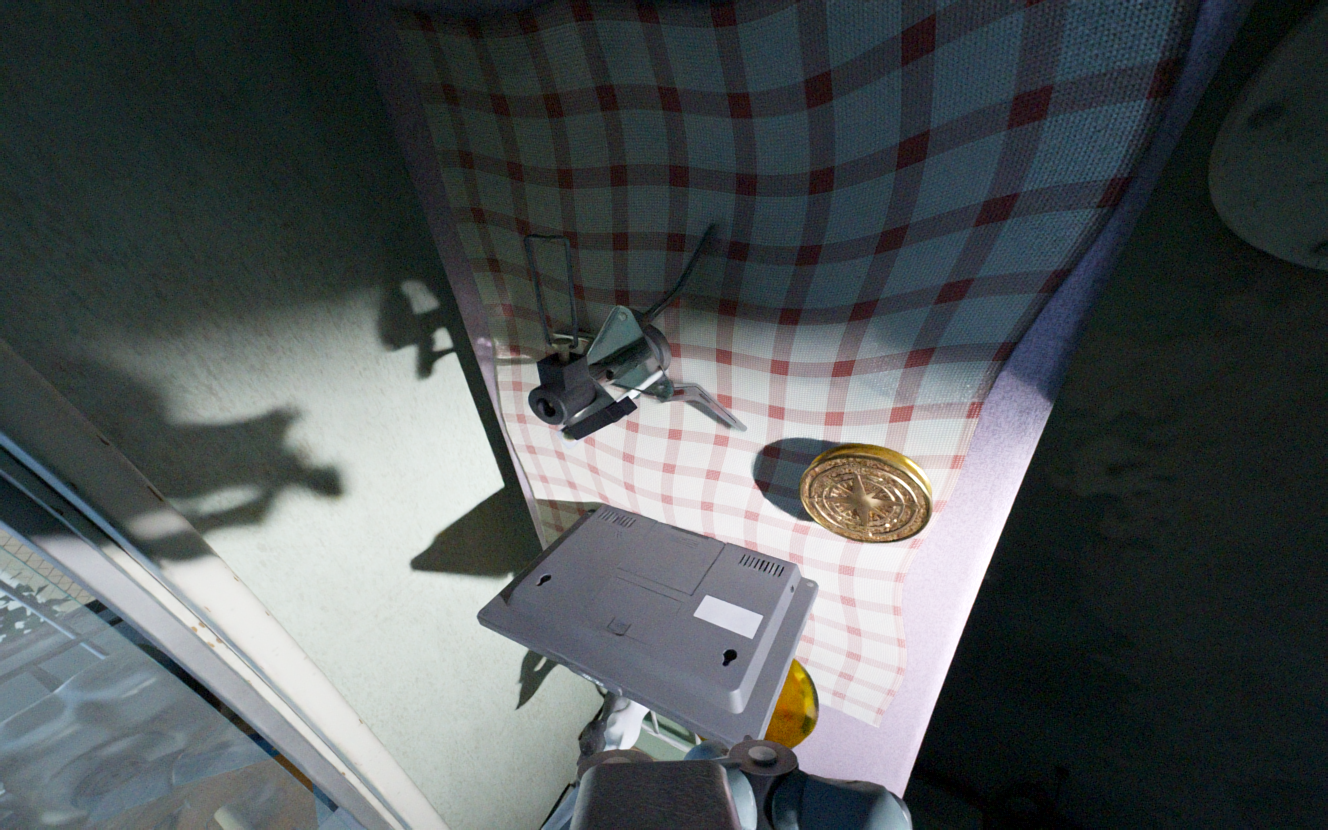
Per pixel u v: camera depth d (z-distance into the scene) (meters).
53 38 0.242
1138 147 0.171
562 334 0.330
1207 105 0.731
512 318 0.356
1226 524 0.995
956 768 1.801
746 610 0.323
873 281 0.228
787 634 0.319
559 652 0.316
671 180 0.247
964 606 0.312
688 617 0.320
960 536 0.283
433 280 0.411
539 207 0.293
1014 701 1.498
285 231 0.319
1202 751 1.301
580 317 0.325
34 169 0.242
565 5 0.226
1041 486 1.109
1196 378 0.890
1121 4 0.159
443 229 0.340
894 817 0.086
